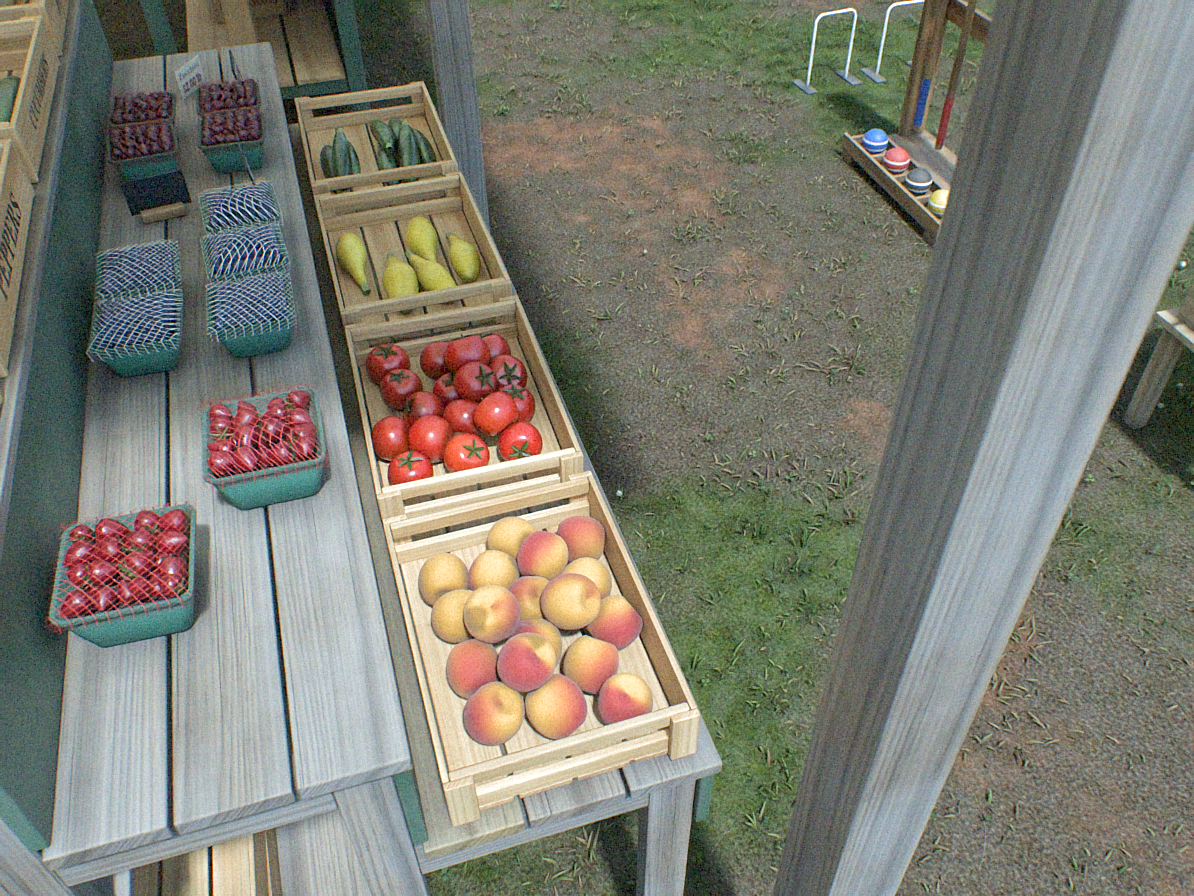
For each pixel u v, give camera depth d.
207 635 1.127
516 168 3.501
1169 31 0.447
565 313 2.893
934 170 3.370
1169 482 2.391
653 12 4.506
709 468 2.437
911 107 3.475
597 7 4.554
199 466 1.321
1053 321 0.553
